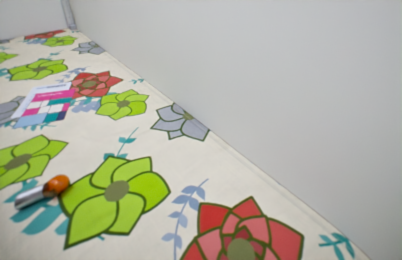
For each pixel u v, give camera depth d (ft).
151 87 1.731
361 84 0.685
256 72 0.962
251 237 0.866
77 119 1.427
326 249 0.846
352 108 0.723
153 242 0.854
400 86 0.618
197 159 1.167
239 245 0.845
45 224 0.929
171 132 1.329
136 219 0.921
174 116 1.447
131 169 1.118
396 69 0.613
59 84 1.765
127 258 0.821
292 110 0.887
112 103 1.565
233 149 1.222
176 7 1.241
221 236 0.868
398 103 0.632
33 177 1.094
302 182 0.953
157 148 1.229
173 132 1.328
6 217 0.973
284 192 1.018
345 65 0.702
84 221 0.922
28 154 1.205
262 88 0.963
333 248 0.850
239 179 1.072
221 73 1.127
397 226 0.742
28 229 0.926
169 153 1.200
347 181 0.807
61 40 2.529
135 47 1.770
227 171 1.108
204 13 1.092
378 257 0.821
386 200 0.735
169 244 0.848
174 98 1.553
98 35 2.319
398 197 0.710
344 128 0.760
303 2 0.739
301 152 0.913
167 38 1.399
